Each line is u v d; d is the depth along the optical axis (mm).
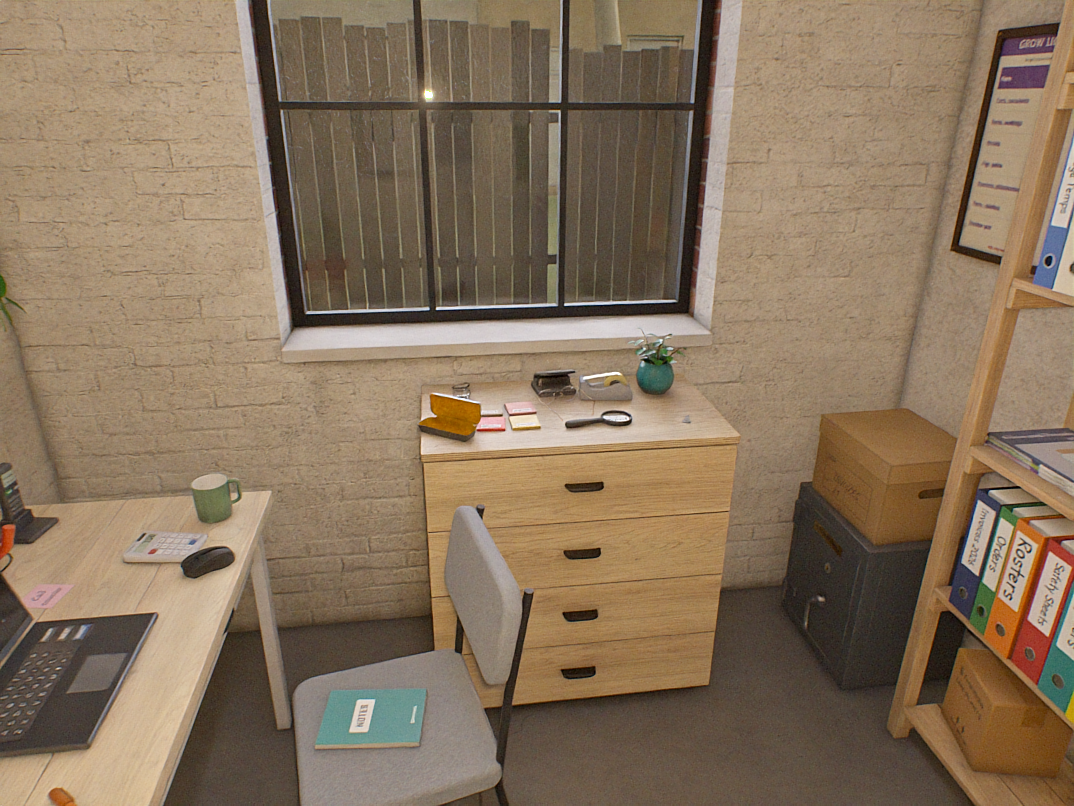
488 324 2365
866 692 2246
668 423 1941
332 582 2470
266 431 2234
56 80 1812
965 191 2121
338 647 2422
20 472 2015
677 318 2438
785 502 2602
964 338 2183
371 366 2202
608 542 1942
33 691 1223
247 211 1988
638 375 2113
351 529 2403
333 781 1415
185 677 1276
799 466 2552
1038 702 1760
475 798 1900
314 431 2255
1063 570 1482
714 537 1984
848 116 2114
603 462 1848
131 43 1804
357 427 2270
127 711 1204
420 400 2265
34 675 1257
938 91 2123
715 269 2241
